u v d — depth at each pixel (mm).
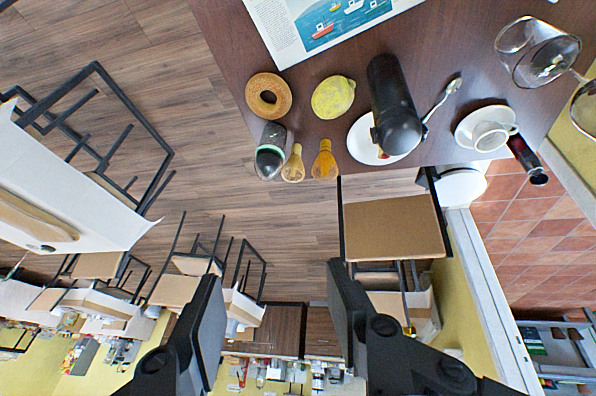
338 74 499
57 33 1205
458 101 521
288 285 3889
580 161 778
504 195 1826
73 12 1127
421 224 923
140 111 1525
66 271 3209
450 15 407
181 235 2832
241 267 3457
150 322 5467
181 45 1198
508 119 528
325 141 622
